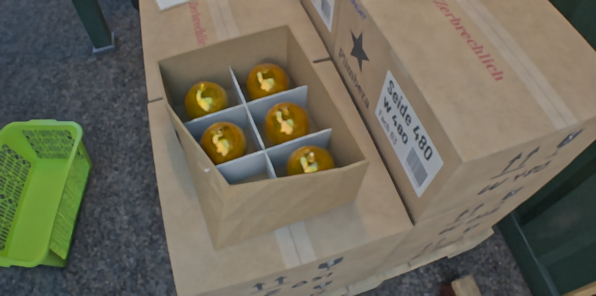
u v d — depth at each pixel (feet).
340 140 1.904
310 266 1.920
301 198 1.809
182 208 1.972
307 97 2.208
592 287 1.965
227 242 1.860
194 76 2.164
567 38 1.823
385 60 1.819
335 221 1.950
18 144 3.801
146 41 2.645
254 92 2.139
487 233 3.263
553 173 2.247
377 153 2.169
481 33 1.791
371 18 1.832
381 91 1.963
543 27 1.857
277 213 1.863
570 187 2.708
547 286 3.132
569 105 1.559
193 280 1.773
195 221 1.935
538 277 3.247
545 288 3.164
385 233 1.917
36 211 3.766
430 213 1.891
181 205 1.981
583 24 2.191
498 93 1.578
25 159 3.909
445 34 1.771
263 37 2.124
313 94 2.081
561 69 1.684
